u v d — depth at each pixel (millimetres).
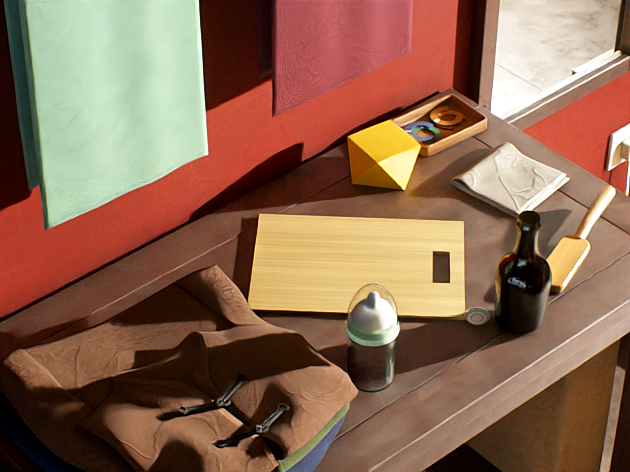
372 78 2676
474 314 2379
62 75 2086
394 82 2719
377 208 2564
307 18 2337
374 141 2594
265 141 2577
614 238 2510
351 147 2599
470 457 2881
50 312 2385
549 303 2403
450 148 2679
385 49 2489
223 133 2504
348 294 2407
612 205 2569
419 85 2767
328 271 2445
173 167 2307
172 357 2210
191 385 2164
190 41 2212
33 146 2169
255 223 2536
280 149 2611
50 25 2033
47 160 2148
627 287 2426
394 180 2581
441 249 2482
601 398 2702
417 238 2501
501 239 2508
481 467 2864
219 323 2280
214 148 2508
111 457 2071
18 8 2046
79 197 2216
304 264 2456
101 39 2105
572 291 2420
